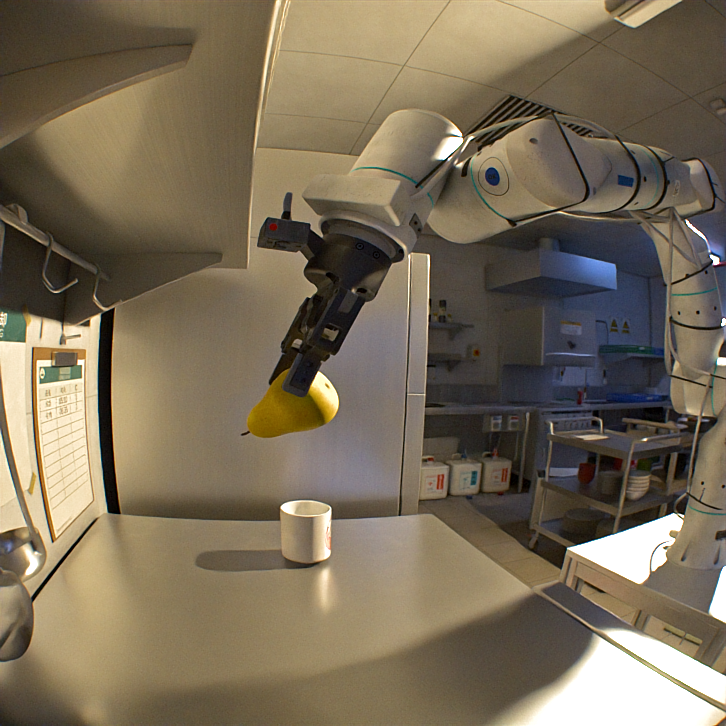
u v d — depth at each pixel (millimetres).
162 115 230
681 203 484
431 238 4312
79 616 356
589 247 4168
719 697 172
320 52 1403
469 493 3830
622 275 4985
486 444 4506
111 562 523
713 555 537
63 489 567
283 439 885
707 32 702
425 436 4334
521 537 2740
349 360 915
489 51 1316
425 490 3680
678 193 453
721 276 3874
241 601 482
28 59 121
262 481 876
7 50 102
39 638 280
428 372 4323
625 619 1479
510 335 4285
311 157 884
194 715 239
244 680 312
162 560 568
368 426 928
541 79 1463
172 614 419
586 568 690
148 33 136
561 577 749
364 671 347
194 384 840
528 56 1301
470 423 4452
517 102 1706
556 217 3391
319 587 544
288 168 873
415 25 1189
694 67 980
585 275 3679
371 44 1342
